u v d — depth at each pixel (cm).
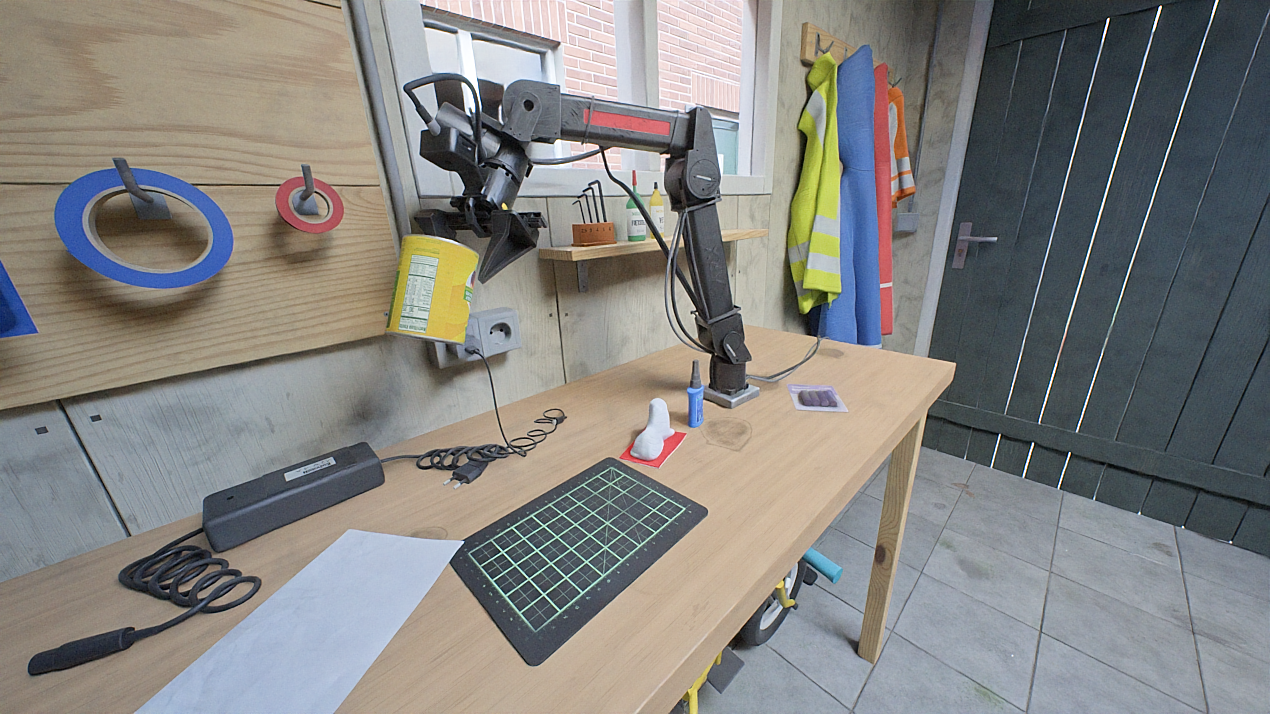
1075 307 161.2
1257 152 125.3
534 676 31.9
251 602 39.3
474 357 68.1
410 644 34.8
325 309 55.5
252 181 48.4
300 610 38.2
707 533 45.3
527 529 46.5
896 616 128.0
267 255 50.6
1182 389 146.8
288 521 48.9
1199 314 140.3
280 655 34.2
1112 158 145.7
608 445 63.3
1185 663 111.9
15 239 38.6
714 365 75.0
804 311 138.4
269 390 54.8
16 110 37.3
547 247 78.3
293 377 56.2
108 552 46.3
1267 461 137.4
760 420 68.8
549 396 81.5
